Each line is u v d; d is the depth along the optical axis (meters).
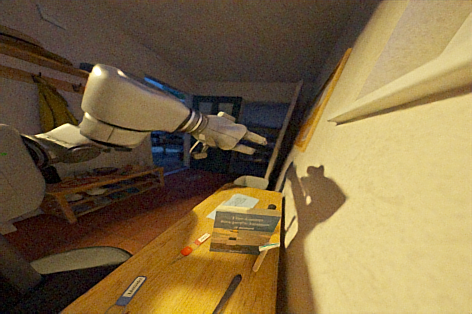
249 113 3.709
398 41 0.230
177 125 0.190
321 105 0.539
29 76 0.858
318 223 0.236
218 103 2.148
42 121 0.904
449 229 0.078
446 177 0.088
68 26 0.936
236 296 0.238
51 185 0.997
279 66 1.511
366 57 0.302
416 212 0.097
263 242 0.301
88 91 0.131
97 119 0.154
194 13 0.931
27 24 0.805
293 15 0.870
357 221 0.149
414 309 0.080
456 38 0.206
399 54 0.235
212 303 0.225
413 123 0.125
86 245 0.878
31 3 0.795
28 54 0.741
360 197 0.158
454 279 0.069
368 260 0.119
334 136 0.316
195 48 1.334
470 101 0.090
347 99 0.322
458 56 0.078
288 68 1.535
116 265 0.609
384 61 0.244
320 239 0.210
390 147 0.142
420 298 0.079
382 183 0.135
